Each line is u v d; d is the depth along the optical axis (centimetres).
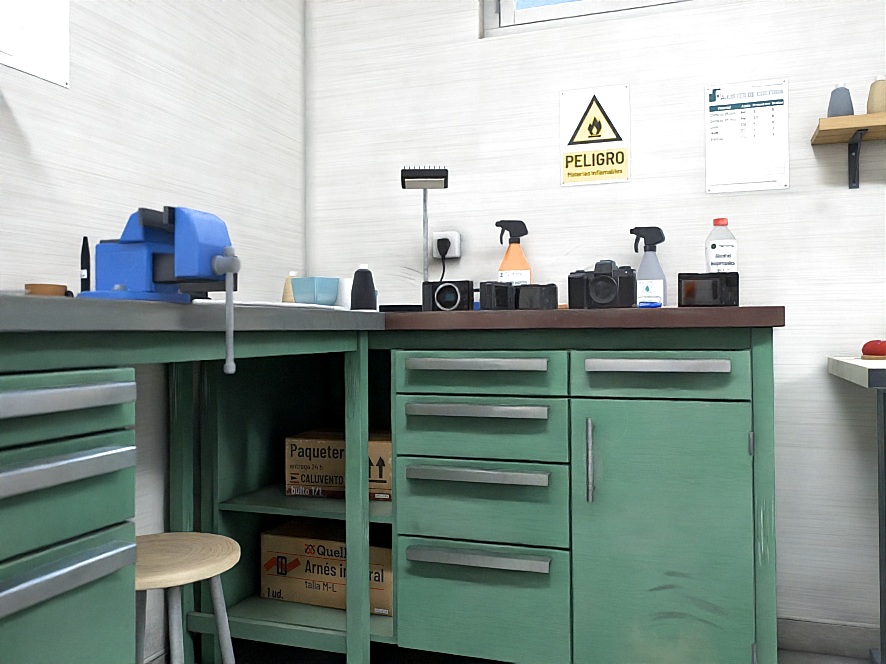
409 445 173.7
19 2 150.1
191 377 188.4
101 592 94.6
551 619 162.7
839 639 201.0
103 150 170.6
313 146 254.6
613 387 158.8
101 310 93.5
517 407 162.0
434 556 167.9
